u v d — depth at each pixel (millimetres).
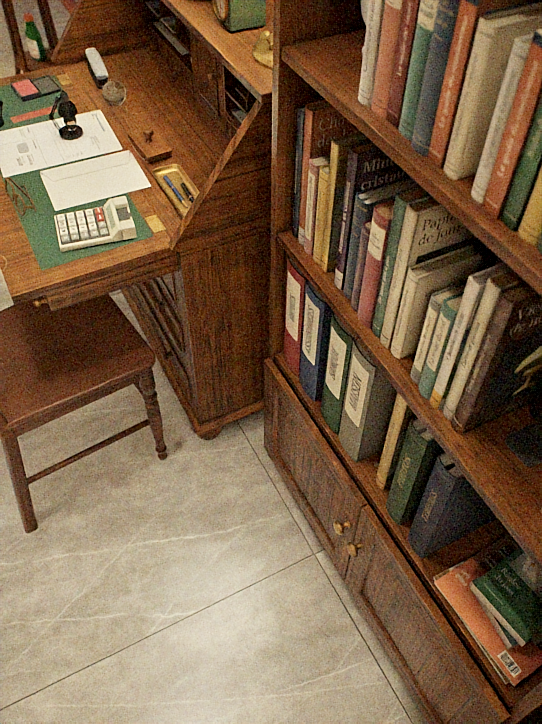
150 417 1801
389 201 1024
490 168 760
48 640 1640
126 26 1992
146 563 1772
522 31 707
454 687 1268
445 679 1290
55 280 1377
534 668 1148
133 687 1574
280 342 1600
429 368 1027
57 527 1835
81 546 1800
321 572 1763
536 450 1010
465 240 1024
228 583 1740
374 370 1192
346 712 1546
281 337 1588
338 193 1132
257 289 1638
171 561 1777
